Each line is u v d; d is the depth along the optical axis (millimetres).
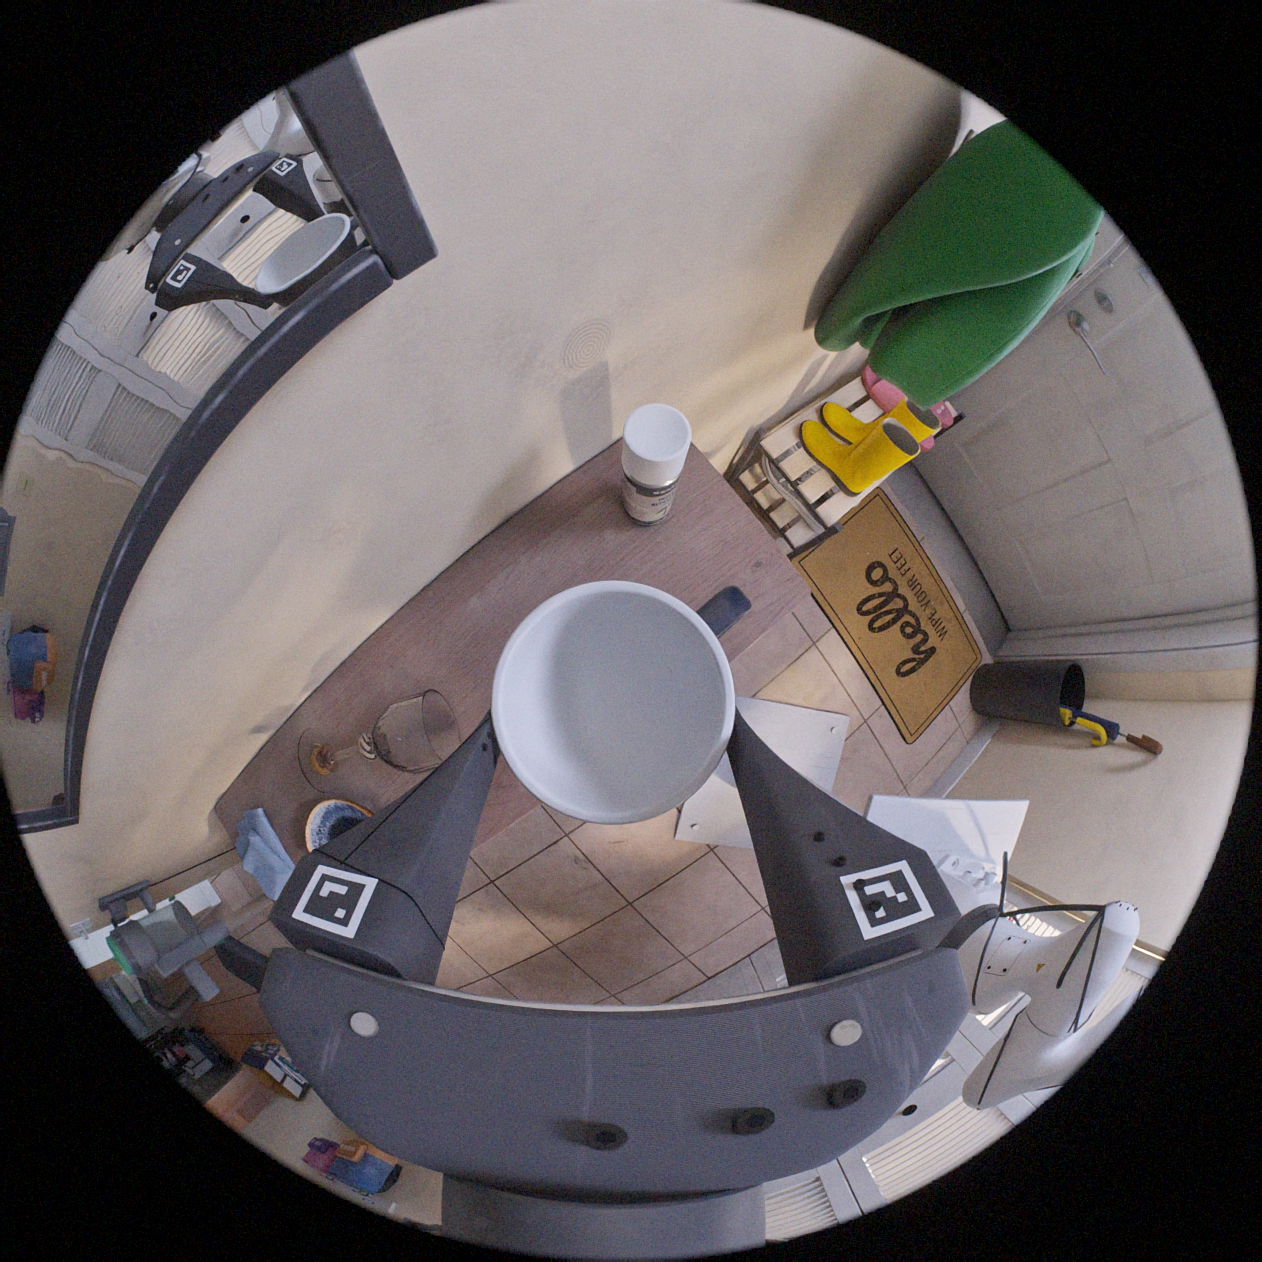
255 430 157
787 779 119
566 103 85
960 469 1097
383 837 96
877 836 91
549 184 138
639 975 1212
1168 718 402
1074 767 714
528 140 103
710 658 160
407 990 55
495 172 115
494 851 1244
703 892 1233
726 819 1235
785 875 92
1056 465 712
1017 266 155
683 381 461
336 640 430
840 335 430
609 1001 1204
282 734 475
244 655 301
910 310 347
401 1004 51
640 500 409
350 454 233
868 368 813
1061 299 319
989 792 986
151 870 367
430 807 110
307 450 201
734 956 1215
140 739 216
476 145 93
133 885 307
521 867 1241
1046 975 146
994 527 1093
